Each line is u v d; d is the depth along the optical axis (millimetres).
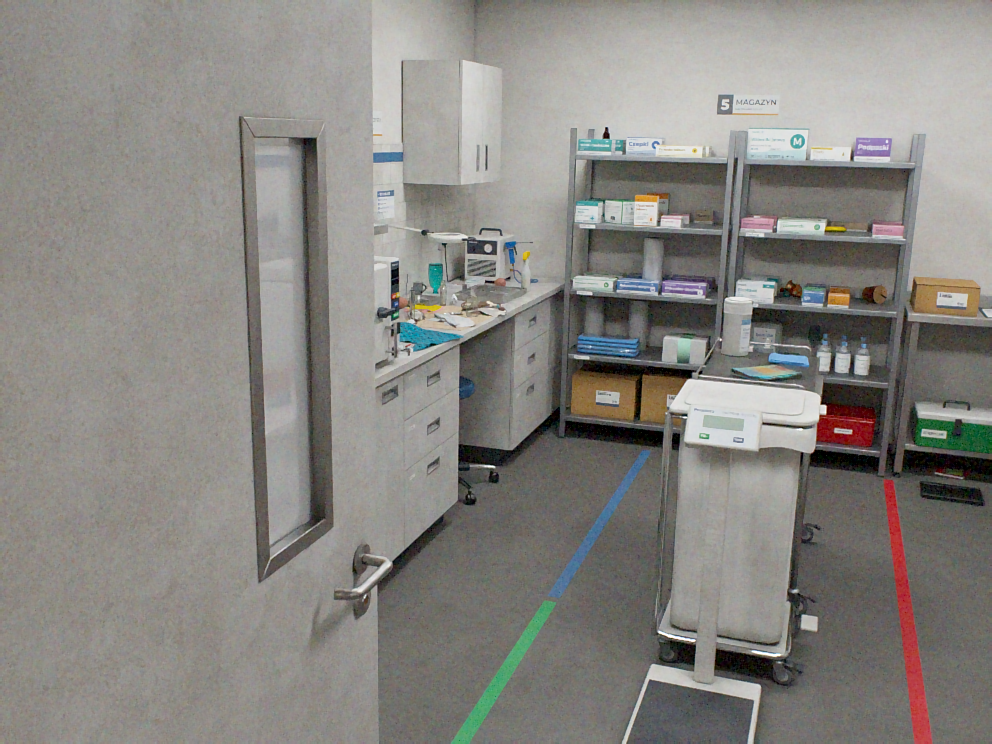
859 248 5432
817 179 5426
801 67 5329
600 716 3018
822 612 3715
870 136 5289
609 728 2957
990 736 2956
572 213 5486
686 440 2918
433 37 5320
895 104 5214
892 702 3125
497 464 5287
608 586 3895
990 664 3366
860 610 3737
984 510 4790
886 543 4370
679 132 5619
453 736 2902
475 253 5731
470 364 5211
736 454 3122
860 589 3913
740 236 5601
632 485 5038
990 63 5026
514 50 5835
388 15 4783
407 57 5034
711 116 5541
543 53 5781
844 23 5211
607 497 4862
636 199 5378
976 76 5060
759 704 3099
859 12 5176
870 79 5228
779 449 3076
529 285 5475
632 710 3053
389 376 3581
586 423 6117
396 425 3758
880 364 5529
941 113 5151
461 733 2917
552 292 5588
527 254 5423
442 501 4314
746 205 5553
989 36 5001
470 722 2972
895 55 5163
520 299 5209
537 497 4843
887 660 3379
